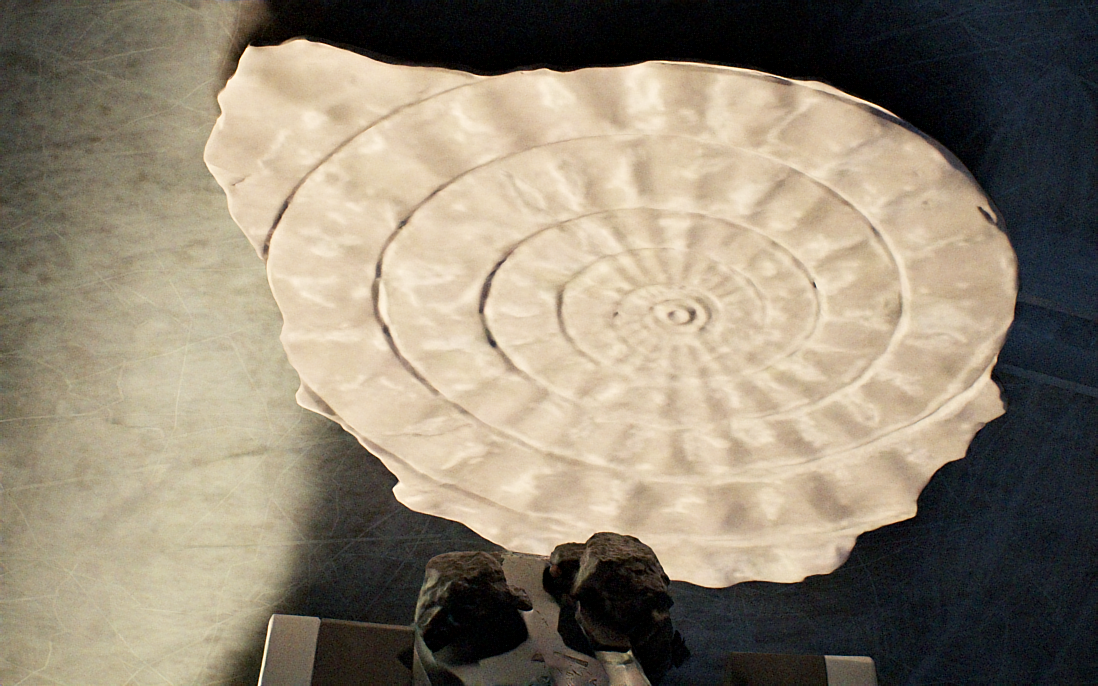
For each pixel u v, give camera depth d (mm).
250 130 319
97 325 355
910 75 318
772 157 315
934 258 327
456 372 352
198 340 357
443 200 326
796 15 311
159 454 377
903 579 399
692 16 311
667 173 319
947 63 317
